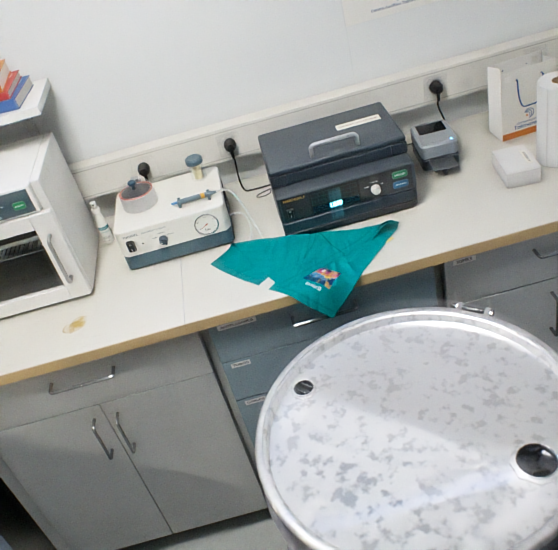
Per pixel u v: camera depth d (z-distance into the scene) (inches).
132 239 69.62
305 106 76.30
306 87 77.18
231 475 78.35
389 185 67.54
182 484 77.92
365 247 65.91
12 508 95.98
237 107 77.28
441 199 69.70
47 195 63.87
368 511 46.35
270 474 49.45
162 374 67.72
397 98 77.47
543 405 49.96
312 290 62.84
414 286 66.20
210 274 68.37
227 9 70.95
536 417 49.28
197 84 75.04
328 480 48.99
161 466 75.59
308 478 49.51
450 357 55.65
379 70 77.36
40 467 72.69
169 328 63.10
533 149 73.26
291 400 55.81
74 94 73.58
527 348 54.40
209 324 63.44
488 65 76.87
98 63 72.09
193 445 74.42
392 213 69.68
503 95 72.71
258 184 80.66
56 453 71.84
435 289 66.84
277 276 65.33
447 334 57.76
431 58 77.50
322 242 67.86
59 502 76.42
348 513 46.56
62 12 68.64
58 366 63.54
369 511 46.33
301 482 49.37
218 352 67.19
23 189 61.96
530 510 43.84
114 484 76.11
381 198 68.33
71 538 80.46
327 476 49.28
